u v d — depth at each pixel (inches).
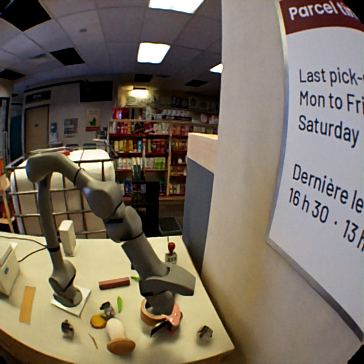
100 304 22.24
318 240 10.33
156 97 306.89
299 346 9.42
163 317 19.51
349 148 7.65
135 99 299.17
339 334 5.46
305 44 9.30
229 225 24.62
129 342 15.03
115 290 25.42
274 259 15.69
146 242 17.06
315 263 10.28
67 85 181.31
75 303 20.33
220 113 26.37
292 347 10.23
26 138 183.78
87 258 31.22
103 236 70.67
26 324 13.37
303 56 10.01
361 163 6.70
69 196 60.96
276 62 13.93
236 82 21.44
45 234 17.63
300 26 8.92
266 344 14.03
